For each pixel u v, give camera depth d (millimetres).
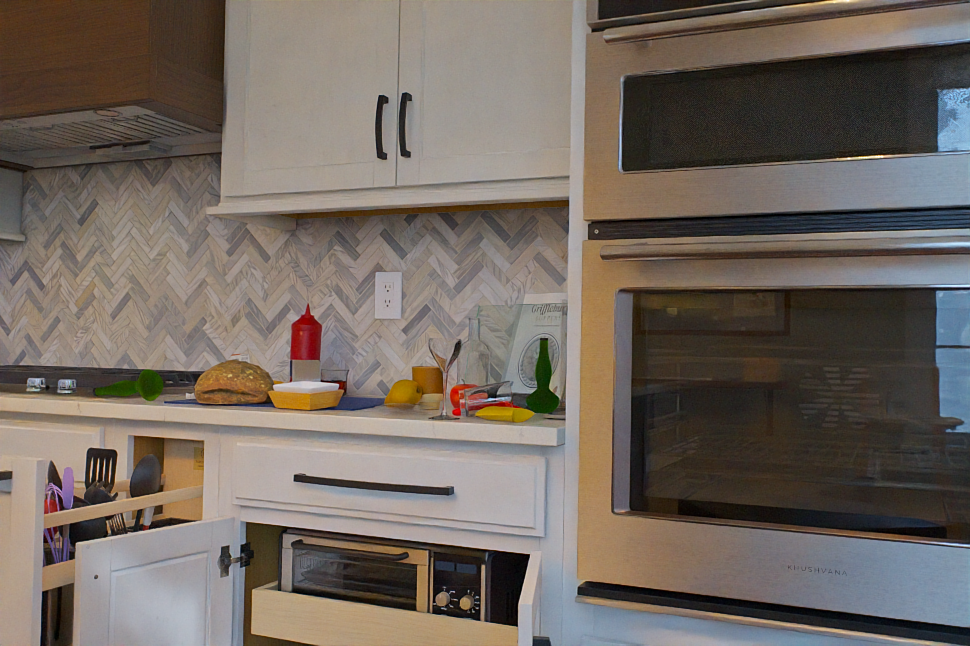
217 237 2697
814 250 1346
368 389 2478
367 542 1825
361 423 1738
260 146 2263
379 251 2476
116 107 2154
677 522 1488
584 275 1562
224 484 1914
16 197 3012
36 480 1537
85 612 1598
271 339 2610
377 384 2467
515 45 1997
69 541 1669
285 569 1896
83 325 2901
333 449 1792
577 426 1611
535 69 1977
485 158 2009
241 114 2277
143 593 1696
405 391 1923
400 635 1748
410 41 2092
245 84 2275
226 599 1854
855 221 1408
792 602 1414
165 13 2146
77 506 1697
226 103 2323
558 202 2276
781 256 1369
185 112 2185
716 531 1462
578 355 1613
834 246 1335
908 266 1362
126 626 1666
